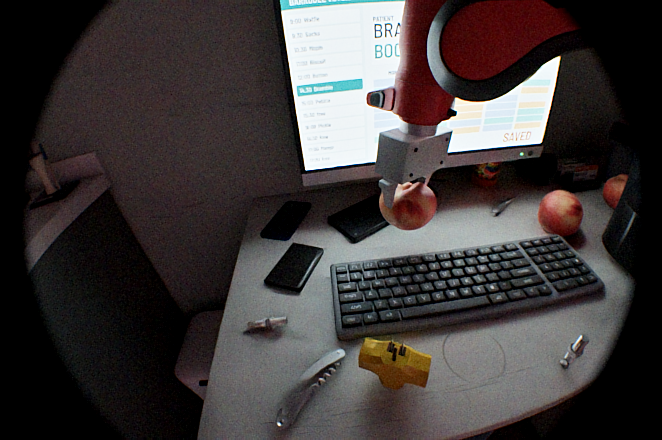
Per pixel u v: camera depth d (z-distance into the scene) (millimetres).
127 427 551
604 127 735
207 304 961
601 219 519
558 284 379
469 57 209
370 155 527
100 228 622
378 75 448
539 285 383
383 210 464
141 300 740
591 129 736
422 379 271
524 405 268
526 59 191
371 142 513
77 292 518
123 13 470
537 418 705
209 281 900
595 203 570
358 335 364
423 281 416
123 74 539
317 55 422
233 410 300
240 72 574
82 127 583
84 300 534
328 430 277
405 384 312
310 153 511
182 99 588
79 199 550
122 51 513
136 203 713
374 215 586
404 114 358
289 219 620
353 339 370
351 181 752
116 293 644
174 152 652
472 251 454
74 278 517
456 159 551
